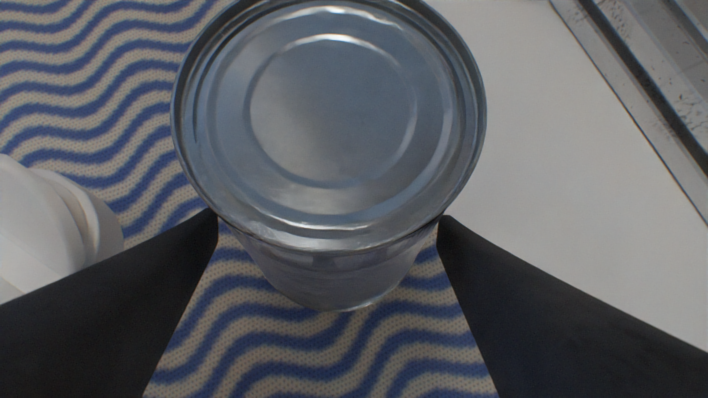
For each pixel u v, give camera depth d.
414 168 0.121
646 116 0.243
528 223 0.234
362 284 0.160
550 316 0.078
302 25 0.133
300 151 0.122
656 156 0.247
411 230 0.112
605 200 0.239
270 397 0.205
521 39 0.266
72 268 0.184
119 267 0.090
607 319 0.077
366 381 0.208
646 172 0.244
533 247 0.230
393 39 0.133
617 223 0.235
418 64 0.130
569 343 0.071
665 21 0.224
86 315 0.072
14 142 0.237
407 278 0.223
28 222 0.182
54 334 0.066
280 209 0.116
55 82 0.248
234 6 0.130
